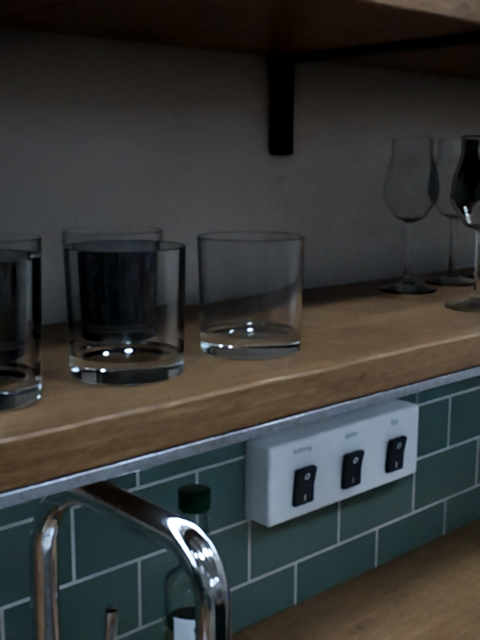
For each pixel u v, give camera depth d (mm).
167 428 538
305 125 975
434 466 1217
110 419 509
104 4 613
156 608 912
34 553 662
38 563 663
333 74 994
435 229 1161
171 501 906
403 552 1195
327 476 1003
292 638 986
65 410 518
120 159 820
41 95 758
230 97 898
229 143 906
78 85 781
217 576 512
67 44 768
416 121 1104
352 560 1122
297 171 976
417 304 901
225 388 569
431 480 1217
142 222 846
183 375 603
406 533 1194
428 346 708
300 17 666
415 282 1063
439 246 1172
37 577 666
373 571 1147
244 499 977
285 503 962
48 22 695
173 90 850
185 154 870
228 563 974
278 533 1022
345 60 955
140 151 834
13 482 471
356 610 1048
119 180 823
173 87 849
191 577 515
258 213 946
